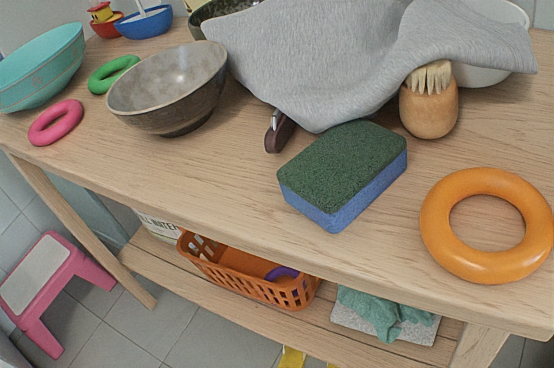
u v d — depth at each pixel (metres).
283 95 0.361
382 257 0.272
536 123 0.334
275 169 0.361
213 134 0.422
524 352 0.832
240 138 0.406
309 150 0.321
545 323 0.208
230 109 0.451
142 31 0.691
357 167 0.296
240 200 0.341
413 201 0.302
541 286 0.226
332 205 0.274
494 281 0.226
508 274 0.222
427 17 0.351
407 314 0.706
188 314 1.121
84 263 1.138
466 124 0.353
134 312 1.156
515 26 0.326
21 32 0.715
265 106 0.440
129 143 0.448
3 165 1.081
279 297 0.766
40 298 1.008
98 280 1.188
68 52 0.581
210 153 0.399
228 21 0.459
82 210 1.204
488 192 0.280
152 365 1.012
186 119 0.392
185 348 1.039
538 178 0.289
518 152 0.314
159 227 0.971
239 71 0.429
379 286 0.263
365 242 0.284
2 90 0.519
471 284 0.241
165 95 0.475
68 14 0.811
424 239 0.260
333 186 0.287
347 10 0.403
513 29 0.317
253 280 0.726
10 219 1.130
